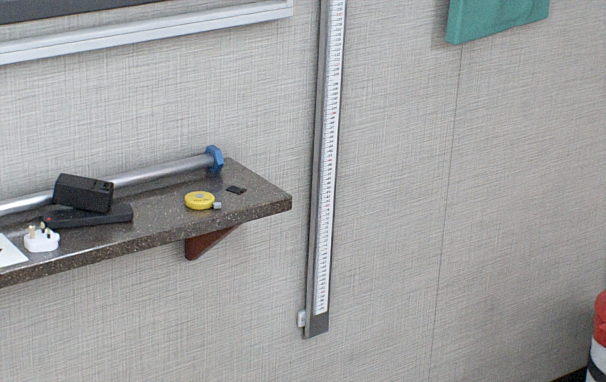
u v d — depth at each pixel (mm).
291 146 2429
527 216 2953
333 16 2335
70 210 2060
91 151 2158
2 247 1961
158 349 2415
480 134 2746
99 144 2163
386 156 2596
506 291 3010
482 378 3081
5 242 1977
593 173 3046
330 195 2500
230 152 2343
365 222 2630
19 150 2073
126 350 2368
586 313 3250
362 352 2776
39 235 1975
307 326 2608
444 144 2688
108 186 2050
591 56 2878
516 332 3096
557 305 3159
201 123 2278
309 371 2695
